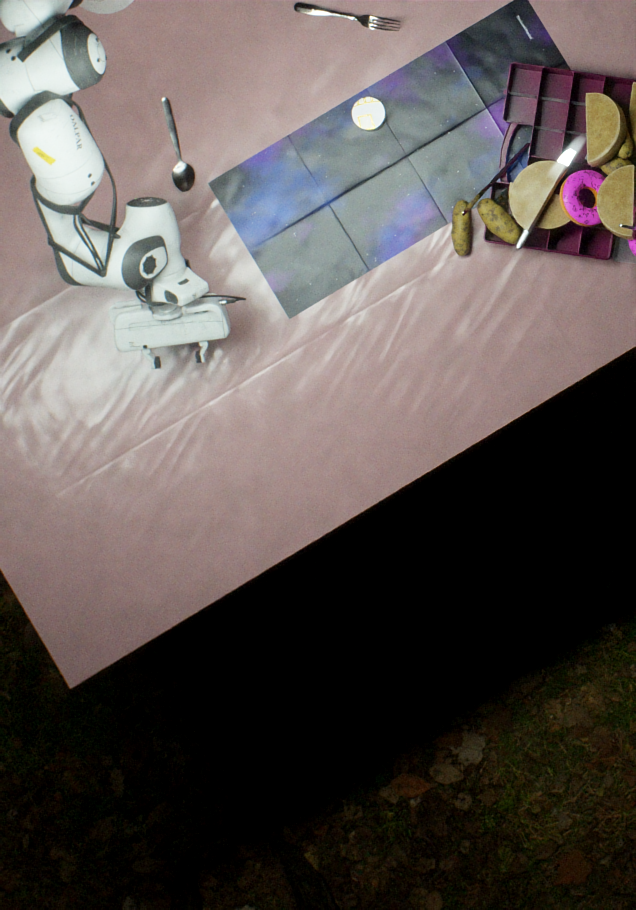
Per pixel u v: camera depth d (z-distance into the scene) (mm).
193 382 4362
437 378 4364
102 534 4340
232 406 4359
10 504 4344
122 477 4348
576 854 5187
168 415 4358
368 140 4398
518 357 4367
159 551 4338
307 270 4379
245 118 4402
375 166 4395
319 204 4389
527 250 4383
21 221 4386
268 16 4417
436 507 5248
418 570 5236
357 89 4407
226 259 4381
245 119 4402
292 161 4395
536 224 4308
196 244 4383
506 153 4364
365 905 5178
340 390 4362
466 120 4402
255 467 4350
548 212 4307
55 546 4338
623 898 5180
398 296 4376
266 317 4372
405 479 4349
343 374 4364
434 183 4392
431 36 4415
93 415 4357
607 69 4410
